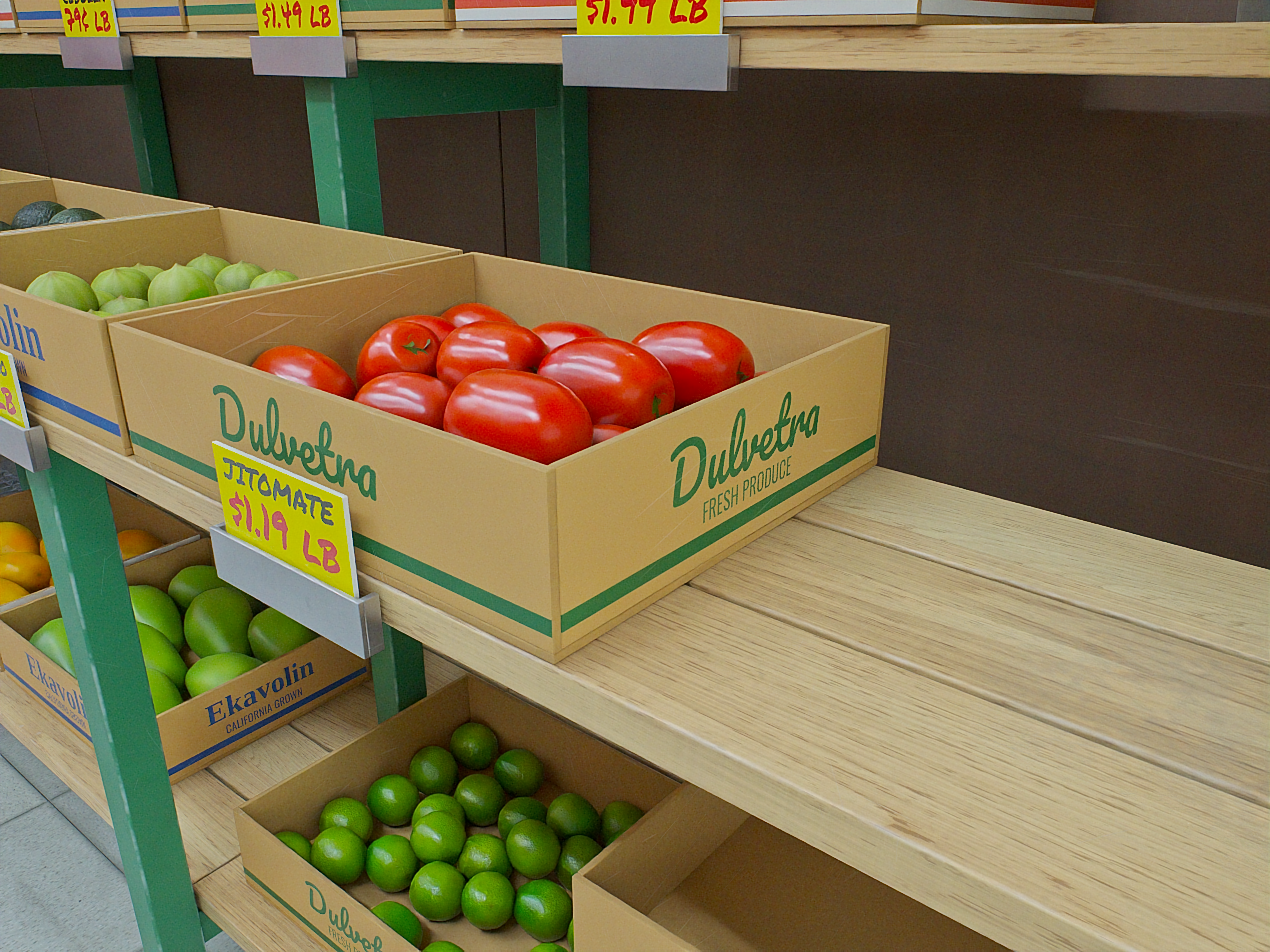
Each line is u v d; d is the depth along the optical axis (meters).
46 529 0.776
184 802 1.052
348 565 0.477
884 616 0.455
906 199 0.891
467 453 0.414
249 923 0.908
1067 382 0.850
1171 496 0.824
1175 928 0.295
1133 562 0.502
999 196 0.840
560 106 1.047
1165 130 0.751
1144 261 0.786
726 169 0.996
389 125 1.287
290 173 1.450
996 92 0.818
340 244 0.883
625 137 1.062
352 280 0.703
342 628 0.489
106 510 0.782
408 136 1.271
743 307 0.639
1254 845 0.326
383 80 0.884
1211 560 0.504
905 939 0.673
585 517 0.411
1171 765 0.364
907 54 0.535
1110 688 0.404
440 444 0.423
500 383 0.484
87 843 1.194
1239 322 0.757
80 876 1.147
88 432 0.654
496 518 0.414
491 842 0.930
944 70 0.526
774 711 0.391
